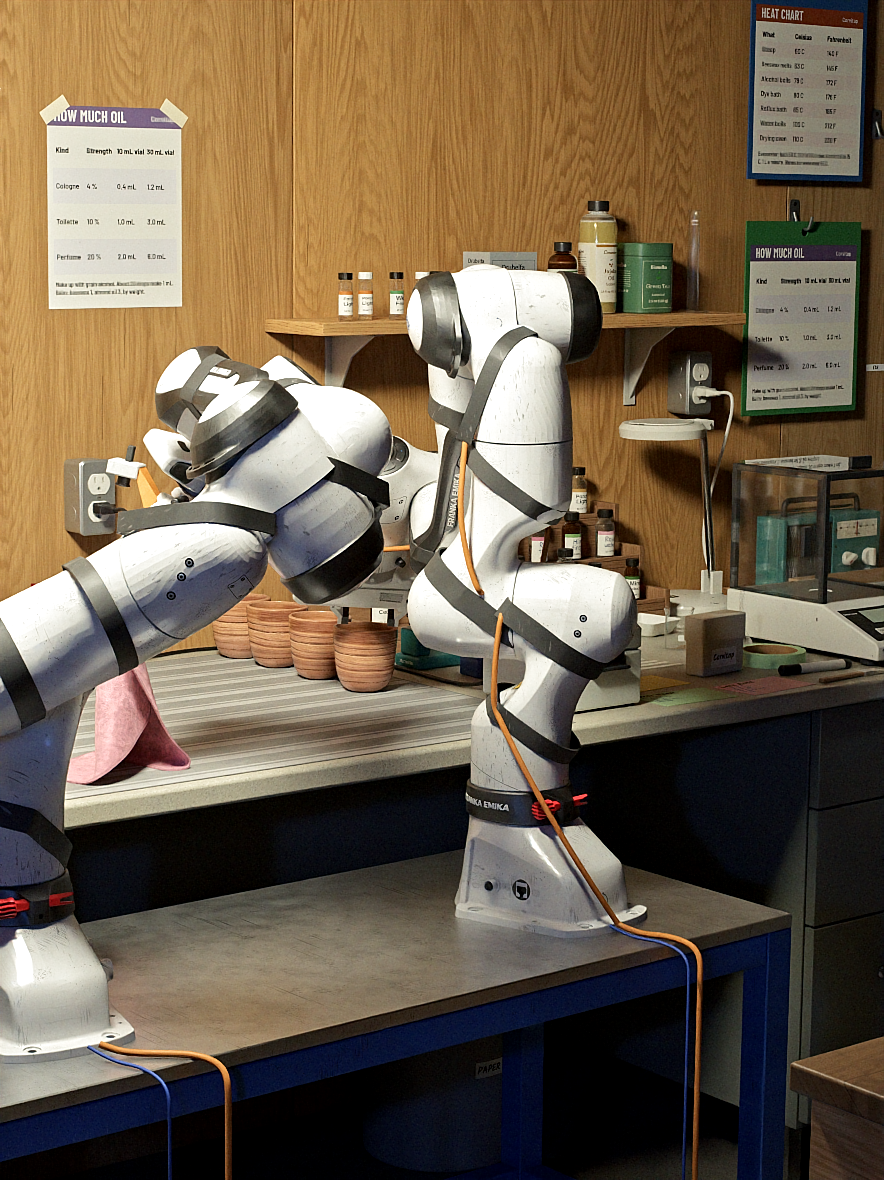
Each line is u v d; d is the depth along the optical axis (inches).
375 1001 97.60
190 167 141.19
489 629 108.21
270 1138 150.60
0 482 136.34
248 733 121.85
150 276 140.44
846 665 140.62
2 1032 91.38
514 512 106.97
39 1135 86.92
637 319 155.16
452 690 133.47
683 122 163.42
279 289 145.85
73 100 136.18
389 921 108.67
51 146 135.67
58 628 89.97
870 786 139.68
